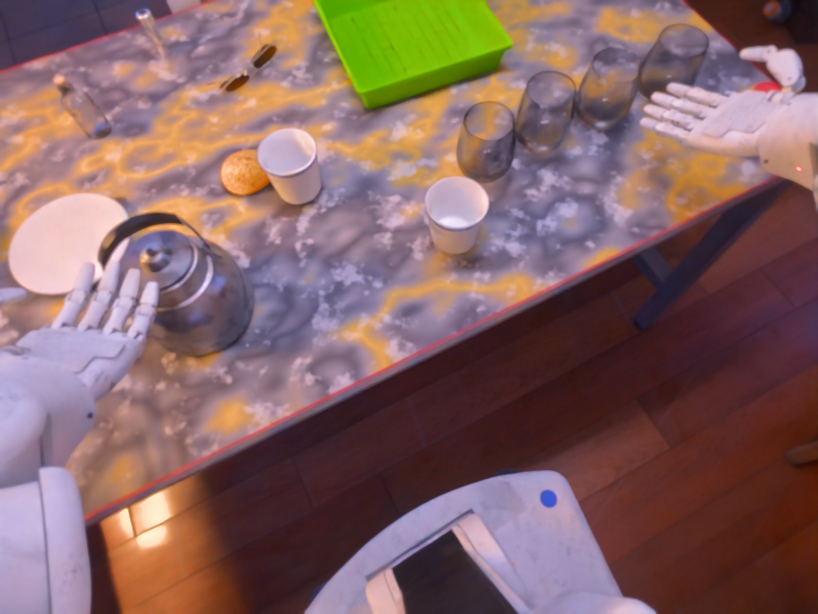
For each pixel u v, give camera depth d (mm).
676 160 782
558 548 864
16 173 808
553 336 1424
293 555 1217
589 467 1279
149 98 866
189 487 1288
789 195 1591
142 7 2040
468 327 680
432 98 849
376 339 677
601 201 756
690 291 1468
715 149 598
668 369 1376
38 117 855
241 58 900
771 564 1182
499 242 732
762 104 575
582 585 841
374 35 909
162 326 599
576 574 847
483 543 748
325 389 651
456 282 708
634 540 1210
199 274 592
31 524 244
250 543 1232
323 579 1195
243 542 1232
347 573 903
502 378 1379
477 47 889
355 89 798
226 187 771
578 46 888
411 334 678
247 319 678
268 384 656
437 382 1380
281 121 838
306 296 706
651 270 1256
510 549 865
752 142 562
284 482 1285
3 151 827
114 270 505
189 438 631
